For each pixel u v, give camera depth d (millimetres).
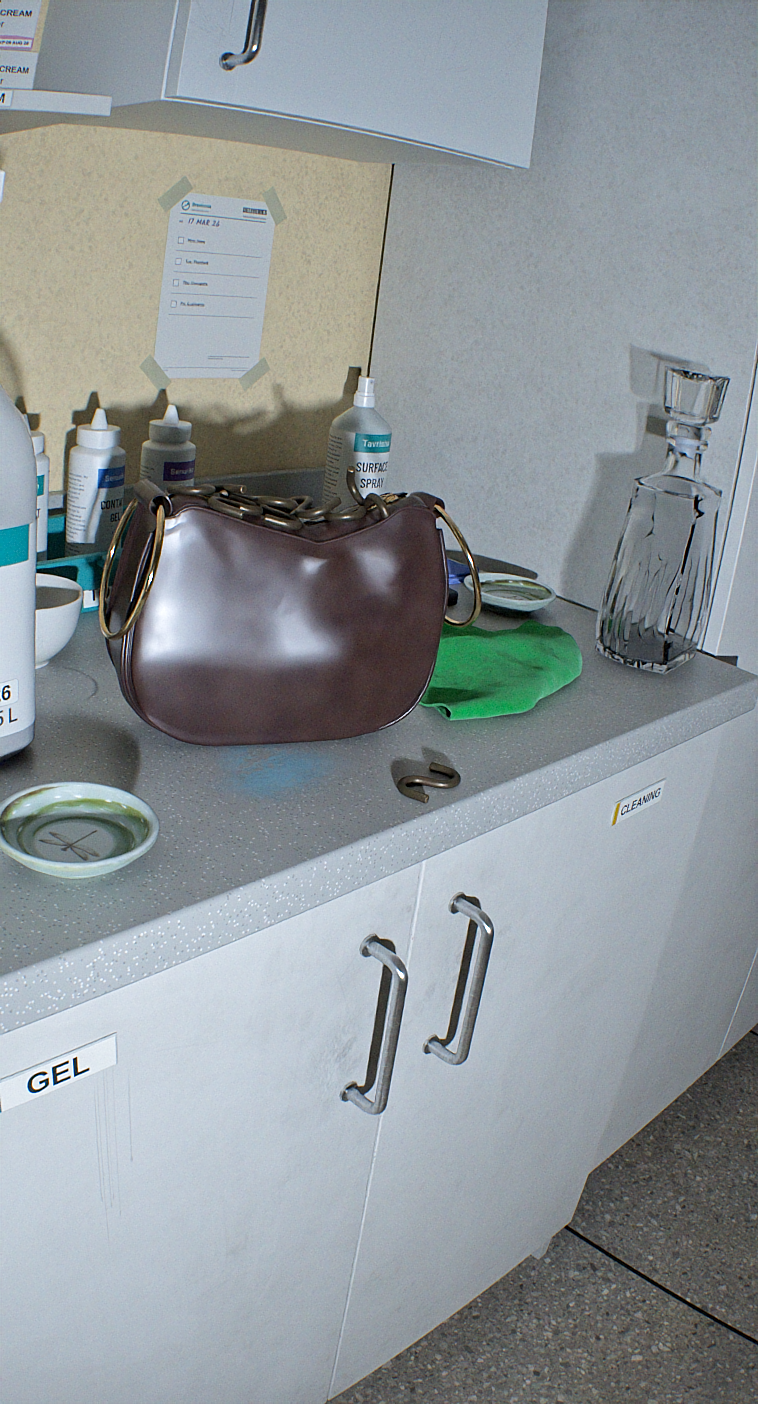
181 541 705
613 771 878
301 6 797
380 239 1307
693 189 988
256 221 1165
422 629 782
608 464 1143
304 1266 884
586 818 929
